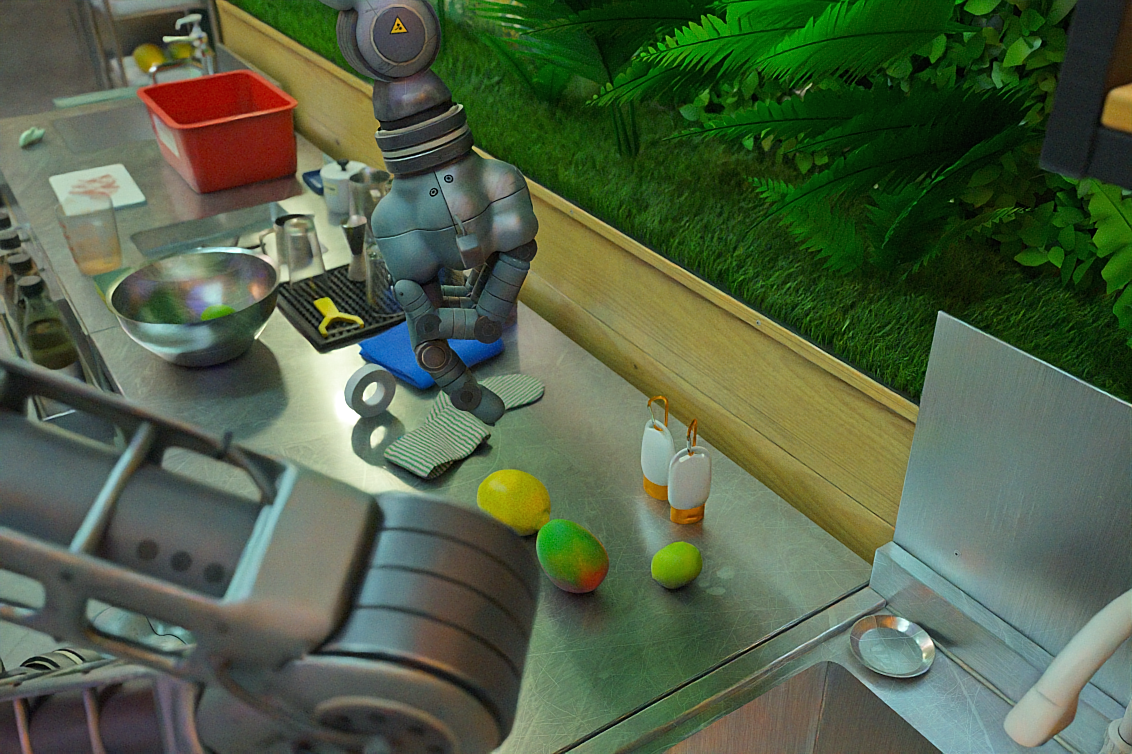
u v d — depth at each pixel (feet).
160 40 14.070
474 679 1.495
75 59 13.610
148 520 1.510
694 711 3.341
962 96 3.468
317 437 4.633
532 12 4.790
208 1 12.791
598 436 4.606
